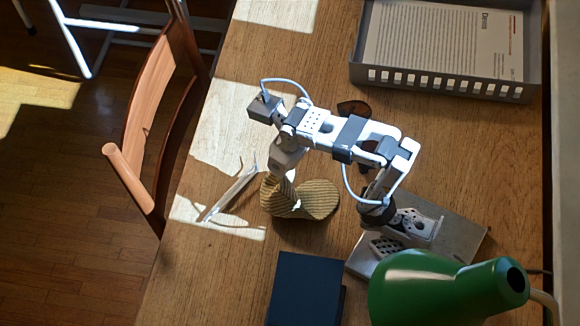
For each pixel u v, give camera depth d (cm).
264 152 121.9
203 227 114.3
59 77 231.5
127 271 193.0
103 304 188.0
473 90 127.3
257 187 118.1
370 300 68.7
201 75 141.0
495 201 115.2
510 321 104.2
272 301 100.8
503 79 127.8
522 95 123.3
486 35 133.7
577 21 97.5
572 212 81.4
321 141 92.6
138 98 117.4
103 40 239.9
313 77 130.6
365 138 93.7
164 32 125.2
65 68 233.6
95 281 191.7
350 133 92.4
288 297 100.8
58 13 200.3
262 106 101.4
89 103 225.2
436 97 127.2
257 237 113.0
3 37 242.1
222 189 118.1
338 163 120.2
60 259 195.6
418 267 67.8
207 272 110.0
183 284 109.0
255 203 116.4
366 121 93.2
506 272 61.3
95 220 202.0
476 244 109.4
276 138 102.1
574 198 82.4
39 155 214.9
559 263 78.1
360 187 117.5
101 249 196.9
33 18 246.6
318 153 121.4
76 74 232.0
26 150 216.0
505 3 138.1
